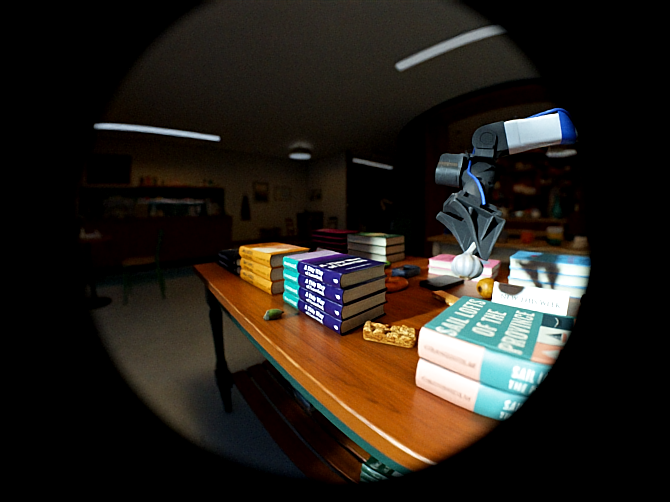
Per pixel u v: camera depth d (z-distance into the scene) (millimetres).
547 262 562
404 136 4986
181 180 5830
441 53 2398
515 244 1599
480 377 222
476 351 228
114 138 4700
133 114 3645
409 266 835
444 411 235
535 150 4383
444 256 878
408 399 260
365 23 2007
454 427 209
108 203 4375
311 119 4501
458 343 244
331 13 1881
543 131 360
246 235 7110
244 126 4771
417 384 279
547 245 1498
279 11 1830
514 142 389
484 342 235
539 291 435
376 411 244
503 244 1643
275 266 631
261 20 1927
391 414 238
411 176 4667
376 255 1026
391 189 10401
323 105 3883
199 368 1325
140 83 2703
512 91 2773
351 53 2489
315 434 725
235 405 1055
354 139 5815
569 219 3145
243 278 763
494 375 209
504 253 1689
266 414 809
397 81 3081
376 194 11050
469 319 293
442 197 4218
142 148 5157
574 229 3012
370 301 468
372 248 1045
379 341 394
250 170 7105
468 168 451
